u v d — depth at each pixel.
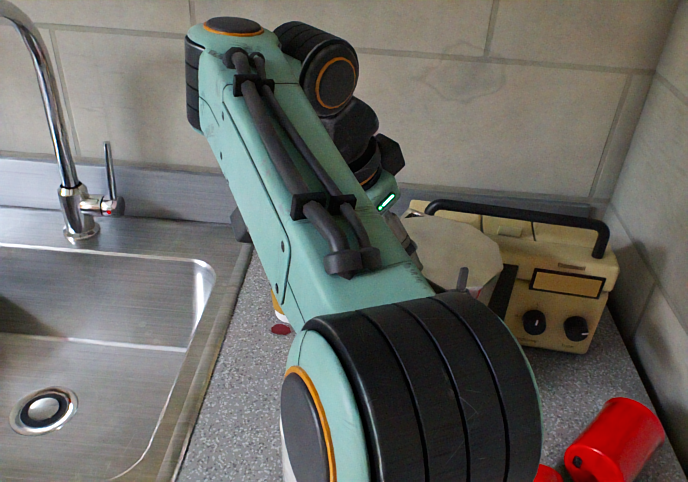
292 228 0.208
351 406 0.149
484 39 0.796
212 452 0.615
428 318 0.171
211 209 0.958
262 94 0.266
